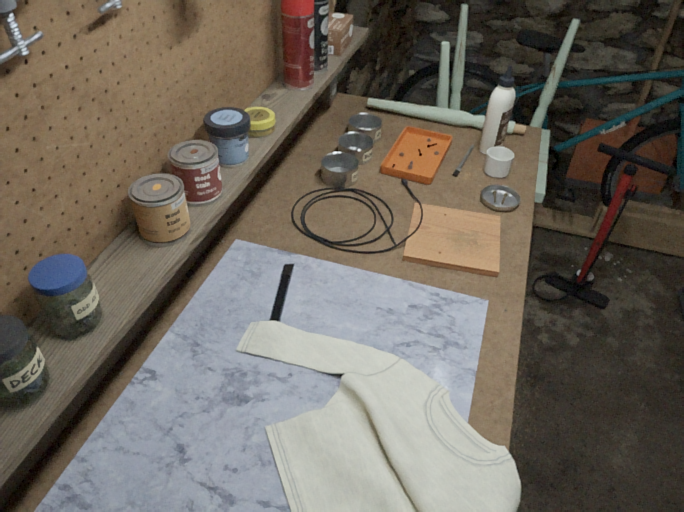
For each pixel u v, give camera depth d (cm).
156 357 86.1
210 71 91.6
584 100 293.4
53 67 59.8
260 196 119.4
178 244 77.2
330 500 69.8
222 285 98.5
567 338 209.8
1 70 53.7
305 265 103.1
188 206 83.9
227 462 73.6
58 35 59.4
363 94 223.5
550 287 230.5
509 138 142.0
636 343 209.1
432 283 100.8
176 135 86.5
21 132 57.7
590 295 225.1
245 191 117.3
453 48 297.2
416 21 294.9
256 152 96.2
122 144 74.0
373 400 77.7
